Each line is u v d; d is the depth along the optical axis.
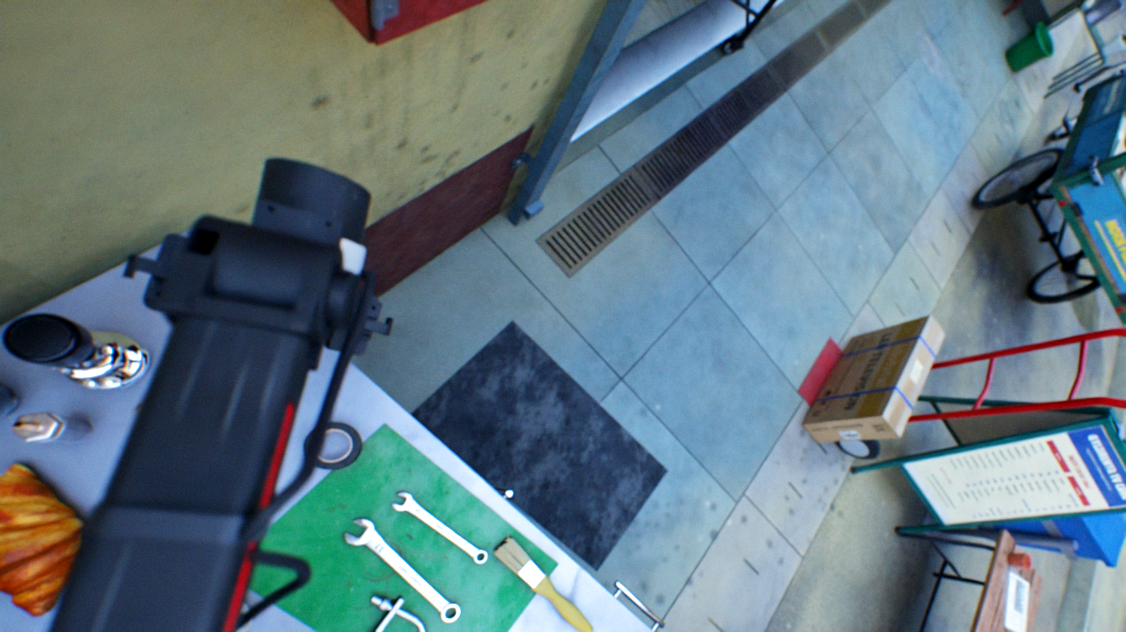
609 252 1.687
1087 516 1.737
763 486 1.882
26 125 0.354
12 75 0.324
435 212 1.102
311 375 0.571
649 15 1.946
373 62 0.564
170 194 0.503
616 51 0.922
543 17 0.760
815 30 2.518
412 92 0.667
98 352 0.452
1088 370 3.677
